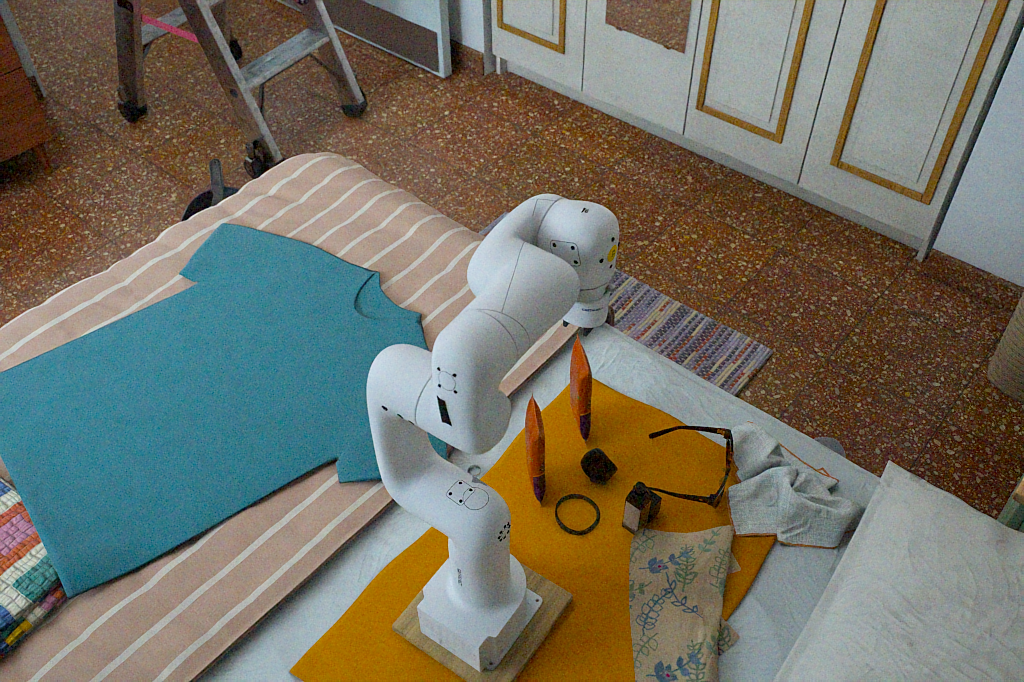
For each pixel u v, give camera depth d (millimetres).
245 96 2785
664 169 2966
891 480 1422
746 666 1299
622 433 1579
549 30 3058
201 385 1625
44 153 2933
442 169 2979
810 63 2508
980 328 2465
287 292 1787
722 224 2774
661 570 1384
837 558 1416
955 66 2253
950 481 2130
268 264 1843
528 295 976
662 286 2590
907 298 2547
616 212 2818
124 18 2884
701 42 2700
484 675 1274
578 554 1420
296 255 1861
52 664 1287
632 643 1319
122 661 1294
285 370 1647
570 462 1539
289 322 1730
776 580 1391
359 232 1912
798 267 2638
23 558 1371
